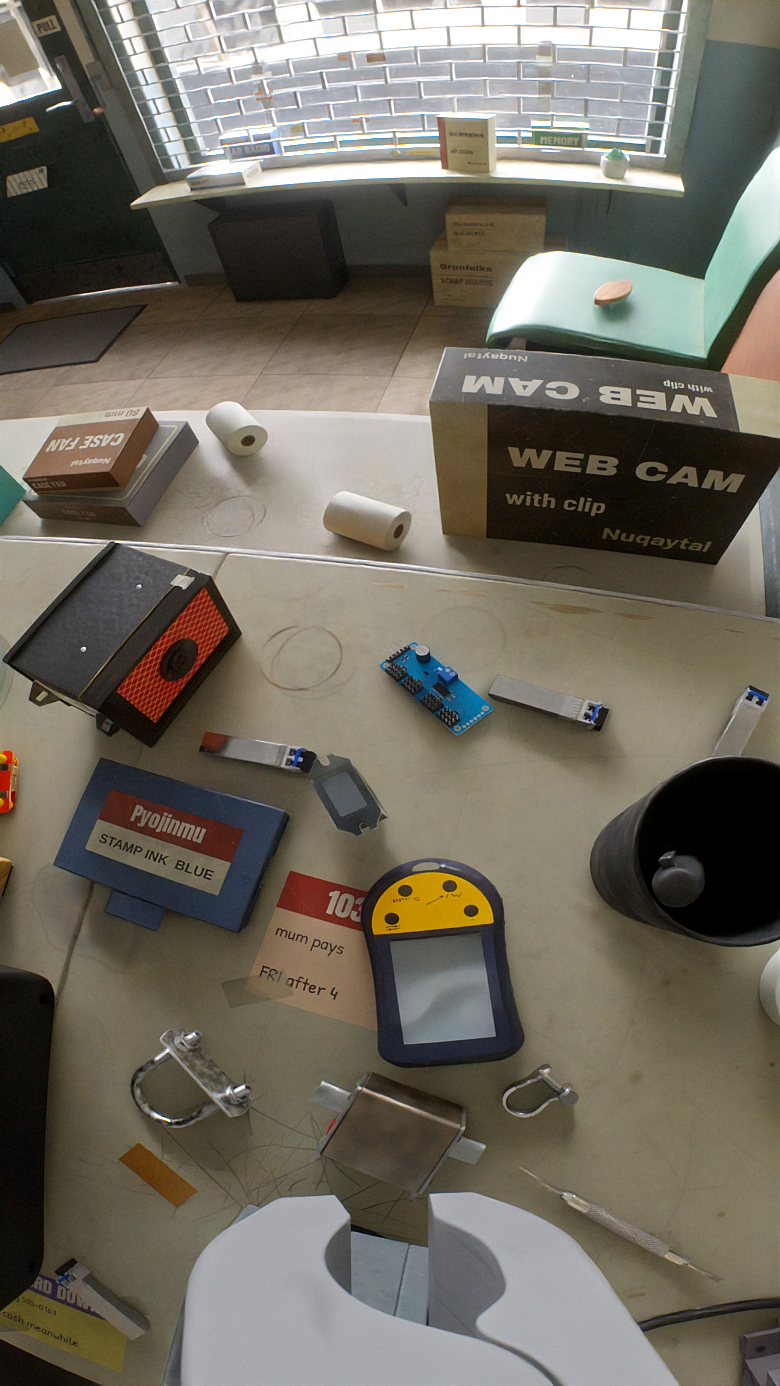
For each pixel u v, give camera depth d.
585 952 0.272
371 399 1.762
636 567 0.466
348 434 0.556
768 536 0.452
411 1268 0.178
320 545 0.504
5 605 0.394
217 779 0.327
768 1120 0.226
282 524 0.518
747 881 0.249
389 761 0.321
